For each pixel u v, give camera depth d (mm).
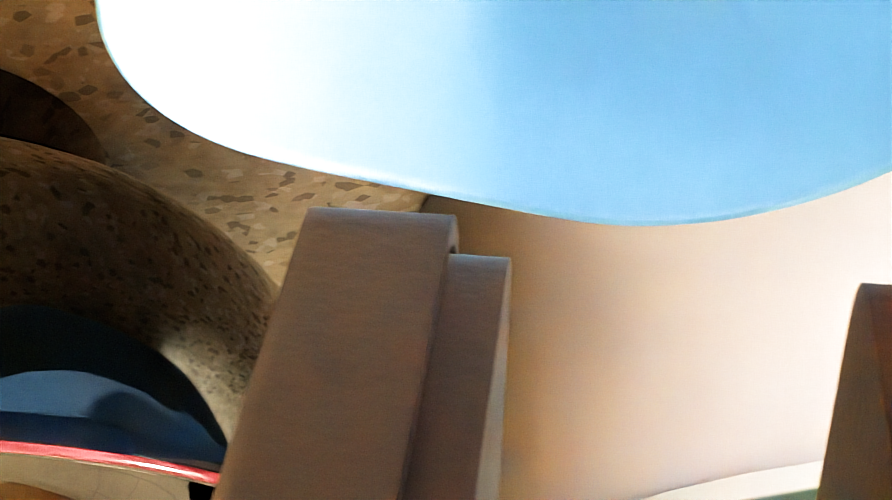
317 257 60
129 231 214
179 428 198
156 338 203
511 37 211
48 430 189
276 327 57
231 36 192
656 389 246
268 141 191
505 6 212
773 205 209
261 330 220
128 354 199
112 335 199
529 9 213
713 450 240
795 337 241
